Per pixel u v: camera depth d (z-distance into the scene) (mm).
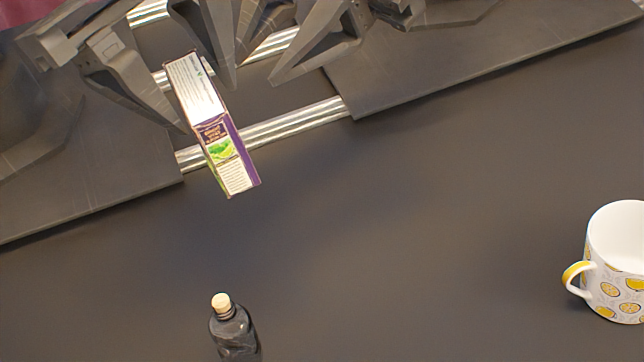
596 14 1003
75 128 986
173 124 556
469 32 1012
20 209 909
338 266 837
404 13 598
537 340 755
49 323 836
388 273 824
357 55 1010
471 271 813
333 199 897
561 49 1009
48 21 493
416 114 967
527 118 940
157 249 882
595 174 874
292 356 776
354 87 972
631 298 719
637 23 1022
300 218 885
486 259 820
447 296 798
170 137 993
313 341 783
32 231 888
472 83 990
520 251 821
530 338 757
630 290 711
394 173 910
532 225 841
